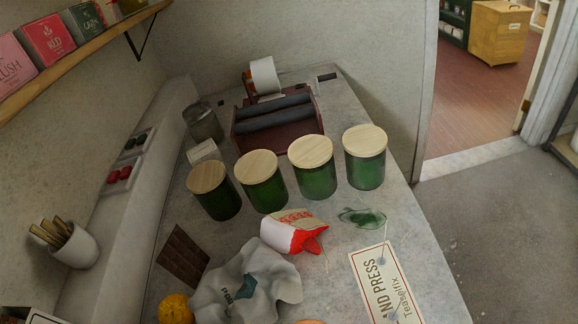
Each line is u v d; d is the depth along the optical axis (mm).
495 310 908
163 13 778
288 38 910
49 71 249
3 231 259
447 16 2938
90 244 348
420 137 1295
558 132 1418
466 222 1268
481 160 1527
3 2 285
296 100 670
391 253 398
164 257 354
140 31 777
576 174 1223
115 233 398
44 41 274
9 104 191
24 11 329
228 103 892
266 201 484
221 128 783
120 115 622
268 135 682
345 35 920
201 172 490
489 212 1263
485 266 1067
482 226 1220
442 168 1569
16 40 226
